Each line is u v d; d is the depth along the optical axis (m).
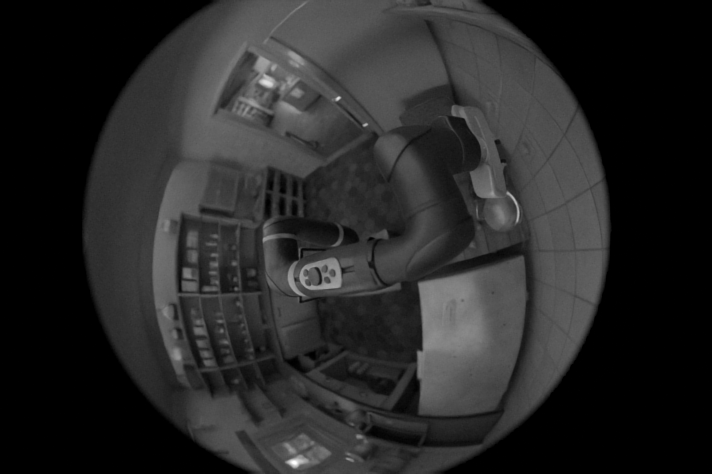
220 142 1.467
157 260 0.855
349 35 0.283
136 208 0.513
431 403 0.388
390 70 0.481
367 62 0.440
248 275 1.843
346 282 0.205
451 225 0.131
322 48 0.344
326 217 2.412
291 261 0.357
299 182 2.766
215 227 1.712
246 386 0.954
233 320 1.509
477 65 0.185
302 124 3.678
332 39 0.300
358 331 1.756
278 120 5.654
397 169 0.170
